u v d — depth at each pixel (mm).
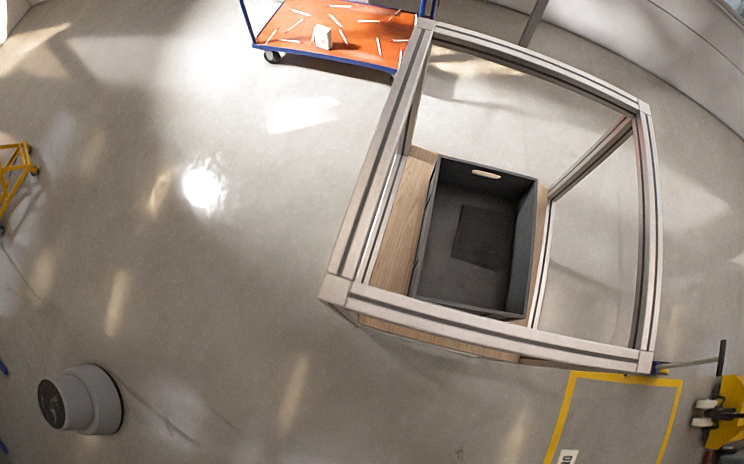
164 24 2252
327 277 483
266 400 1425
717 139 2072
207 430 1350
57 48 2289
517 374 1488
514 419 1412
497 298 986
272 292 1596
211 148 1844
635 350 448
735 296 1592
